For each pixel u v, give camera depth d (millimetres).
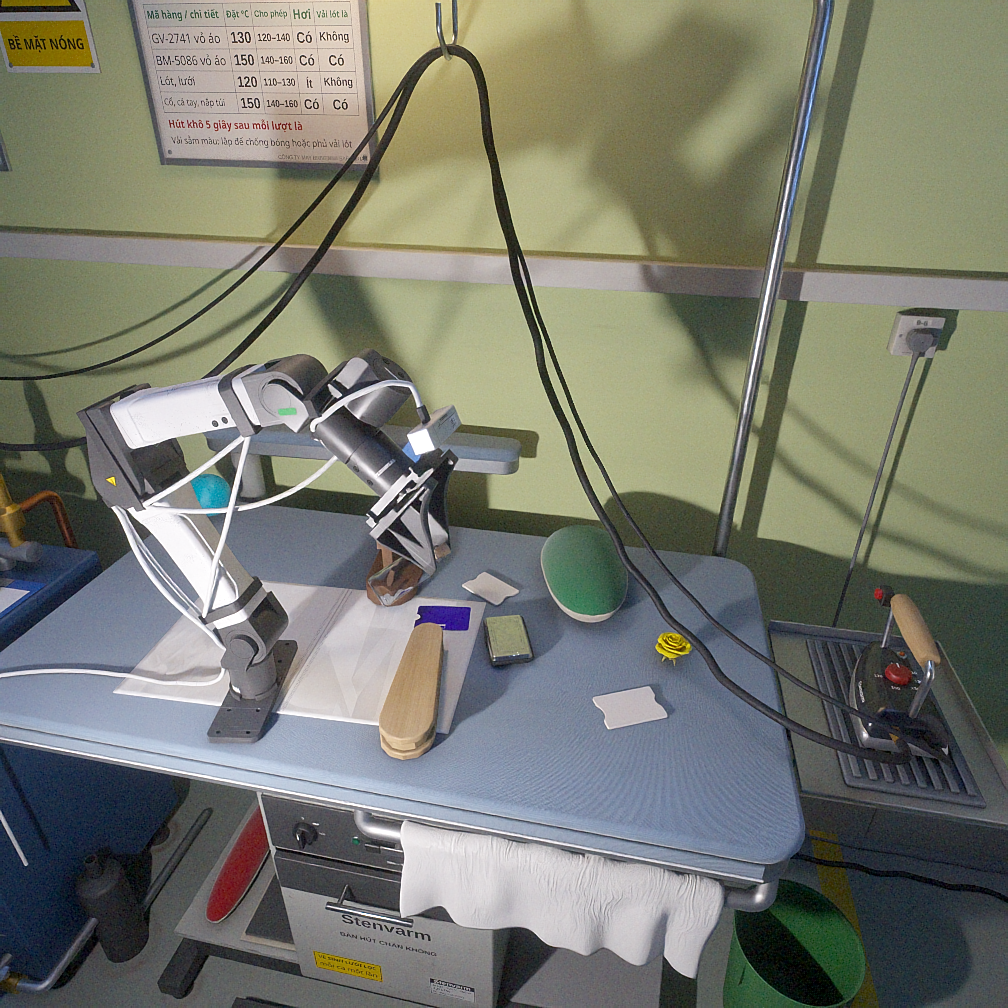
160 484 855
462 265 1278
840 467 1356
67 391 1633
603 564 1173
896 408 1282
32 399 1664
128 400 777
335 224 1044
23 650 1074
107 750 943
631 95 1128
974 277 1143
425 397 1458
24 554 1293
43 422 1691
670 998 1467
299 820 1123
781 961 1513
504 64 1142
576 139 1174
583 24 1095
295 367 735
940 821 1731
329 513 1470
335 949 1307
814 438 1338
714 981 1498
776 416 1332
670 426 1384
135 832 1614
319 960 1338
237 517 1448
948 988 1493
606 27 1091
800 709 1022
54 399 1651
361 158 1251
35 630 1117
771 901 853
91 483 1755
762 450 1370
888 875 1710
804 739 972
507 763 898
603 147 1172
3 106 1339
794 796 860
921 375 1246
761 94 1093
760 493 1414
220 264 1369
